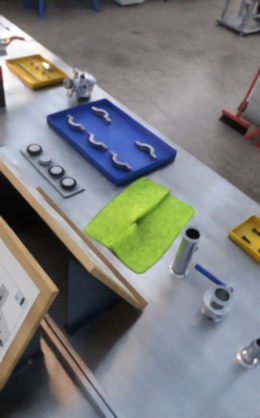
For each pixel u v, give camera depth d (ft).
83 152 3.873
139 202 3.496
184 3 17.776
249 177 8.727
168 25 15.317
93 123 4.363
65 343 2.343
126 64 12.162
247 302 2.900
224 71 12.811
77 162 3.832
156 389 2.347
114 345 2.513
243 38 15.419
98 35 13.574
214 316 2.636
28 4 14.542
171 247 3.192
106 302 2.667
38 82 4.737
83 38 13.196
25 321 1.747
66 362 2.281
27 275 1.734
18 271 1.774
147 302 2.678
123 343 2.531
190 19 16.229
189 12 16.903
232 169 8.860
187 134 9.679
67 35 13.195
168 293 2.861
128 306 2.736
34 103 4.517
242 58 13.862
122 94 10.716
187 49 13.765
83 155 3.898
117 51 12.796
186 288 2.916
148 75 11.808
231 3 18.851
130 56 12.648
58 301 2.688
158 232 3.285
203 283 2.971
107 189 3.603
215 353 2.569
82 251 1.863
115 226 3.268
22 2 14.936
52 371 2.340
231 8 18.231
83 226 3.227
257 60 13.920
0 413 2.138
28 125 4.177
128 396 2.296
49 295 1.647
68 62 11.701
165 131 9.640
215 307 2.628
